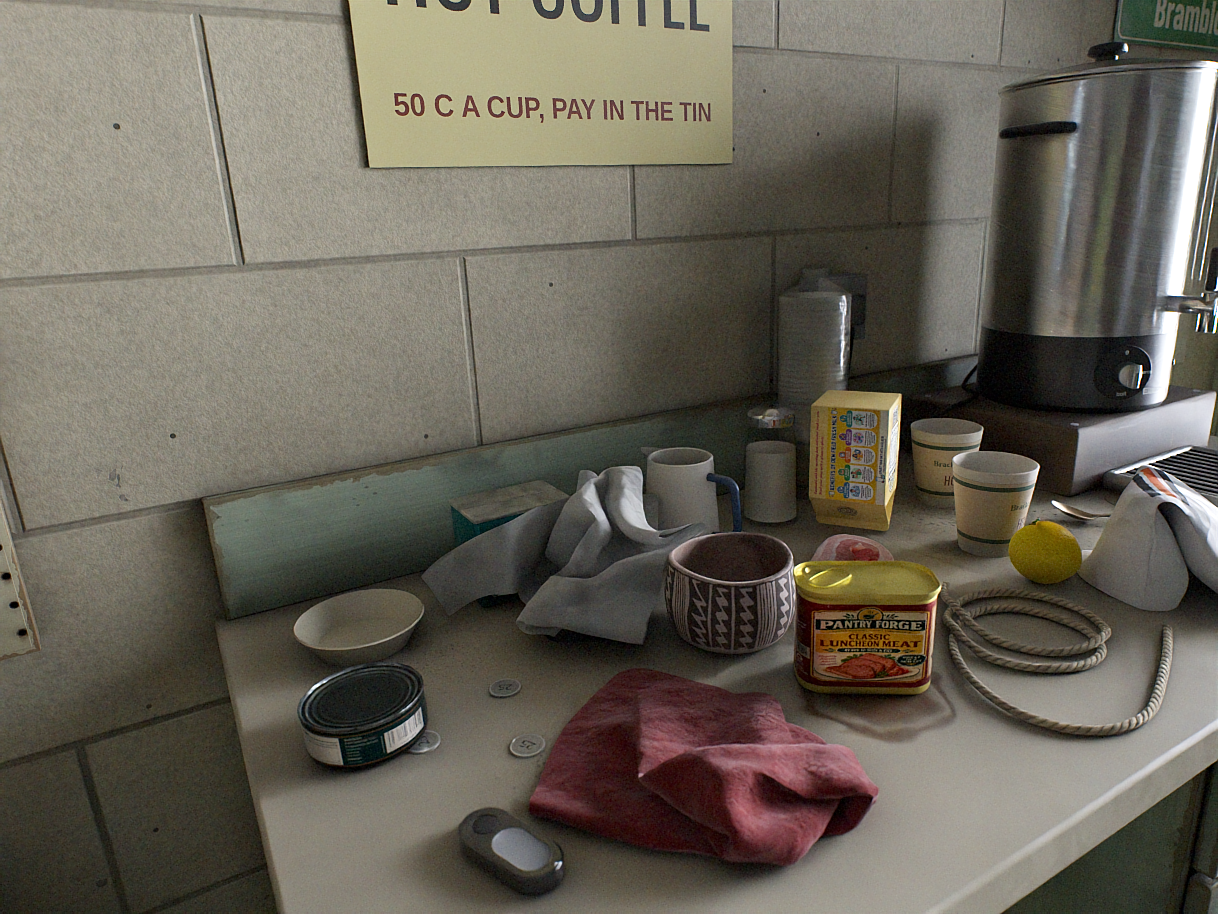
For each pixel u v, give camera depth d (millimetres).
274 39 677
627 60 838
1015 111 982
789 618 648
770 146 958
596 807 481
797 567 614
